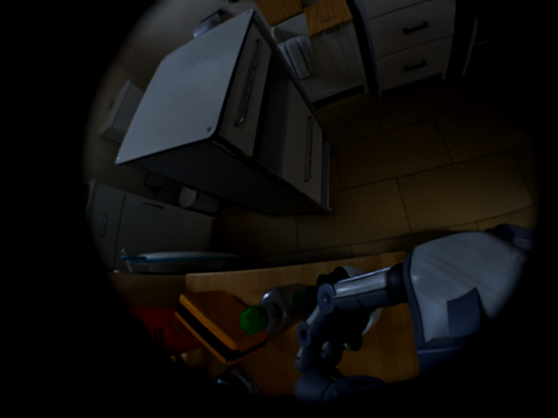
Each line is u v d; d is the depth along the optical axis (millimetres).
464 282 68
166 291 356
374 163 1160
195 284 362
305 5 1093
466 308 61
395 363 214
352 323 134
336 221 1120
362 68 1169
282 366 257
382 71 1077
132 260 443
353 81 1260
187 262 477
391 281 94
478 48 1163
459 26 1234
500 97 964
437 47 951
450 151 1025
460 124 1051
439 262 79
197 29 623
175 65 606
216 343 214
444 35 888
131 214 907
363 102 1340
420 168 1054
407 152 1111
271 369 260
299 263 1110
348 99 1396
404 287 89
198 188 761
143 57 1206
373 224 1042
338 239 1080
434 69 1080
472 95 1079
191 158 508
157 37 1110
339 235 1086
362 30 1071
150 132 496
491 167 919
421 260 86
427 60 1023
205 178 649
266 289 309
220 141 417
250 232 1300
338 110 1393
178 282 386
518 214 802
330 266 288
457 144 1022
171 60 644
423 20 821
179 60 609
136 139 519
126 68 1241
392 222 1012
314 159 942
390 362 216
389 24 838
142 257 430
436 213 949
